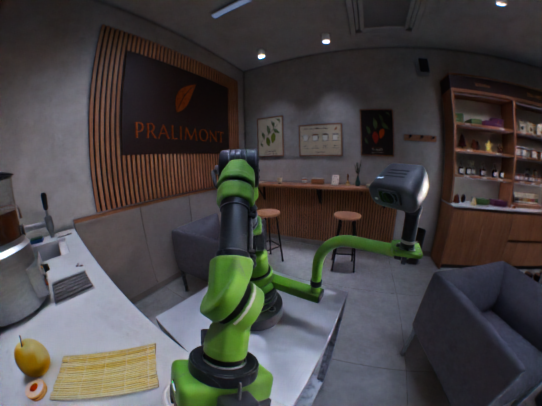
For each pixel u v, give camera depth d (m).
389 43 1.728
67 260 0.572
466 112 1.518
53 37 0.553
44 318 0.249
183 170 2.025
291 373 0.336
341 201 2.597
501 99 1.073
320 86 2.405
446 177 1.776
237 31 1.753
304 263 2.348
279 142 2.867
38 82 0.589
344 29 1.643
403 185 0.217
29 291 0.243
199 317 0.522
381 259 2.240
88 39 0.814
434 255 1.948
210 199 2.493
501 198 1.385
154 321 1.289
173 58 1.633
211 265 0.172
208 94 2.211
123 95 1.245
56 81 0.714
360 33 1.632
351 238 0.363
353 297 1.608
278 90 2.702
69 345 0.218
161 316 0.502
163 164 1.774
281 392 0.287
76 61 0.801
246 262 0.172
